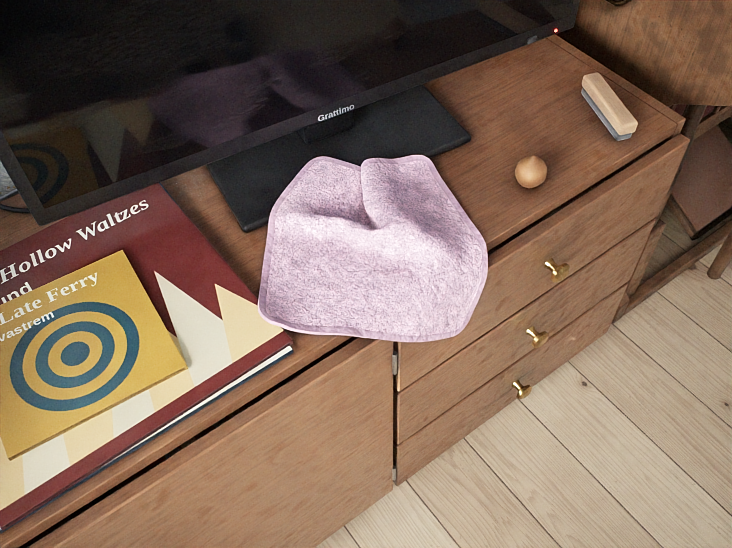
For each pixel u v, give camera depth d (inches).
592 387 55.01
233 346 29.70
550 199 34.77
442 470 51.38
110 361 29.15
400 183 34.82
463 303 33.27
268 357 29.57
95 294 31.21
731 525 48.51
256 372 29.24
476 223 33.99
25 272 32.35
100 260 32.34
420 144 36.65
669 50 41.06
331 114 34.86
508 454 51.96
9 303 31.04
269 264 32.60
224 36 29.06
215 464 29.55
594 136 37.34
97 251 32.97
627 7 41.97
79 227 33.89
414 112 38.14
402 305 31.40
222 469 30.21
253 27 29.41
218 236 33.95
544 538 48.34
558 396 54.63
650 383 55.08
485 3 34.60
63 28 25.72
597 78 38.30
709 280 60.73
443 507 49.78
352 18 31.47
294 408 30.59
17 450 26.94
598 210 36.81
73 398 28.19
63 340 29.83
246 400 29.25
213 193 35.64
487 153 36.80
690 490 50.02
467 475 51.11
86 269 32.05
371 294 31.34
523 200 34.78
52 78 26.83
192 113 30.94
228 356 29.42
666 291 60.18
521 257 34.76
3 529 25.59
